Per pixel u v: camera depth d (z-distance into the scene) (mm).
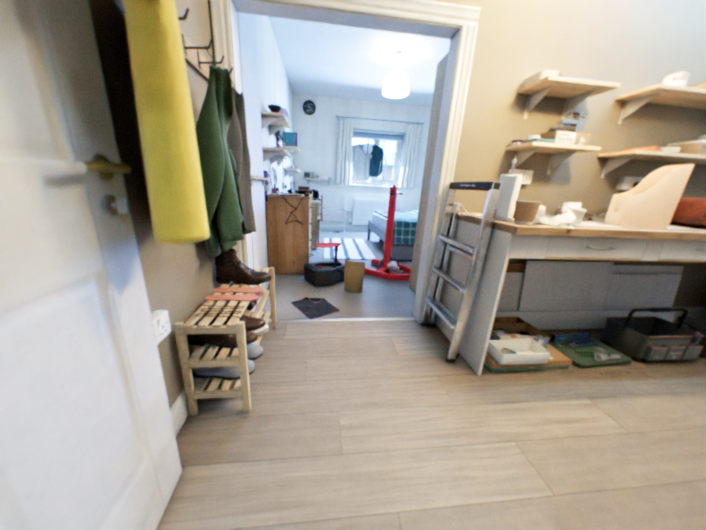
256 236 2041
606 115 1637
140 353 655
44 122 418
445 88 1570
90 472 510
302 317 1934
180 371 1052
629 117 1657
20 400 386
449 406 1204
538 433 1090
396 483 879
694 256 1341
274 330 1746
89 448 507
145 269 830
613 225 1360
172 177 515
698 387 1413
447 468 934
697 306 2209
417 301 1961
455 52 1458
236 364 1039
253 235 1948
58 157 448
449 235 1680
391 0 1325
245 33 1666
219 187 1089
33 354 404
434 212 1703
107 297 552
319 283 2517
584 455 1007
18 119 381
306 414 1123
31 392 401
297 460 935
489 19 1410
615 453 1022
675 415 1219
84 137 490
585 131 1652
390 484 875
